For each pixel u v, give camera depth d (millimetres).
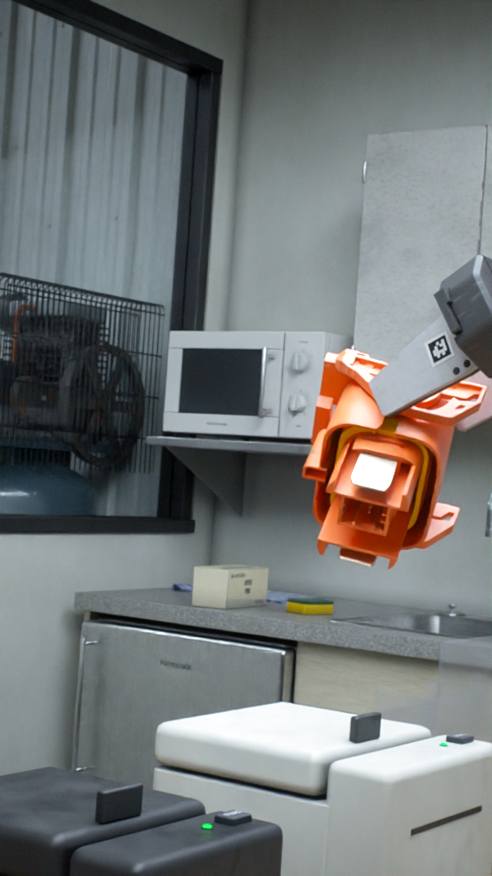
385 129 3901
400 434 726
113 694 3501
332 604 3446
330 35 4012
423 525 770
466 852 1073
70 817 845
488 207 3307
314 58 4037
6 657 3486
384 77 3911
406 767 1002
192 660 3377
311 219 4016
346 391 763
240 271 4139
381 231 3458
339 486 720
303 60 4057
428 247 3386
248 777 1041
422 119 3840
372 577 3852
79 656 3509
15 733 3523
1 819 833
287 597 3757
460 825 1062
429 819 1022
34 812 851
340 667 3205
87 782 938
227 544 4115
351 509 735
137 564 3874
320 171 4007
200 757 1063
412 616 3539
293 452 3515
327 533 739
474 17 3771
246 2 4161
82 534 3689
